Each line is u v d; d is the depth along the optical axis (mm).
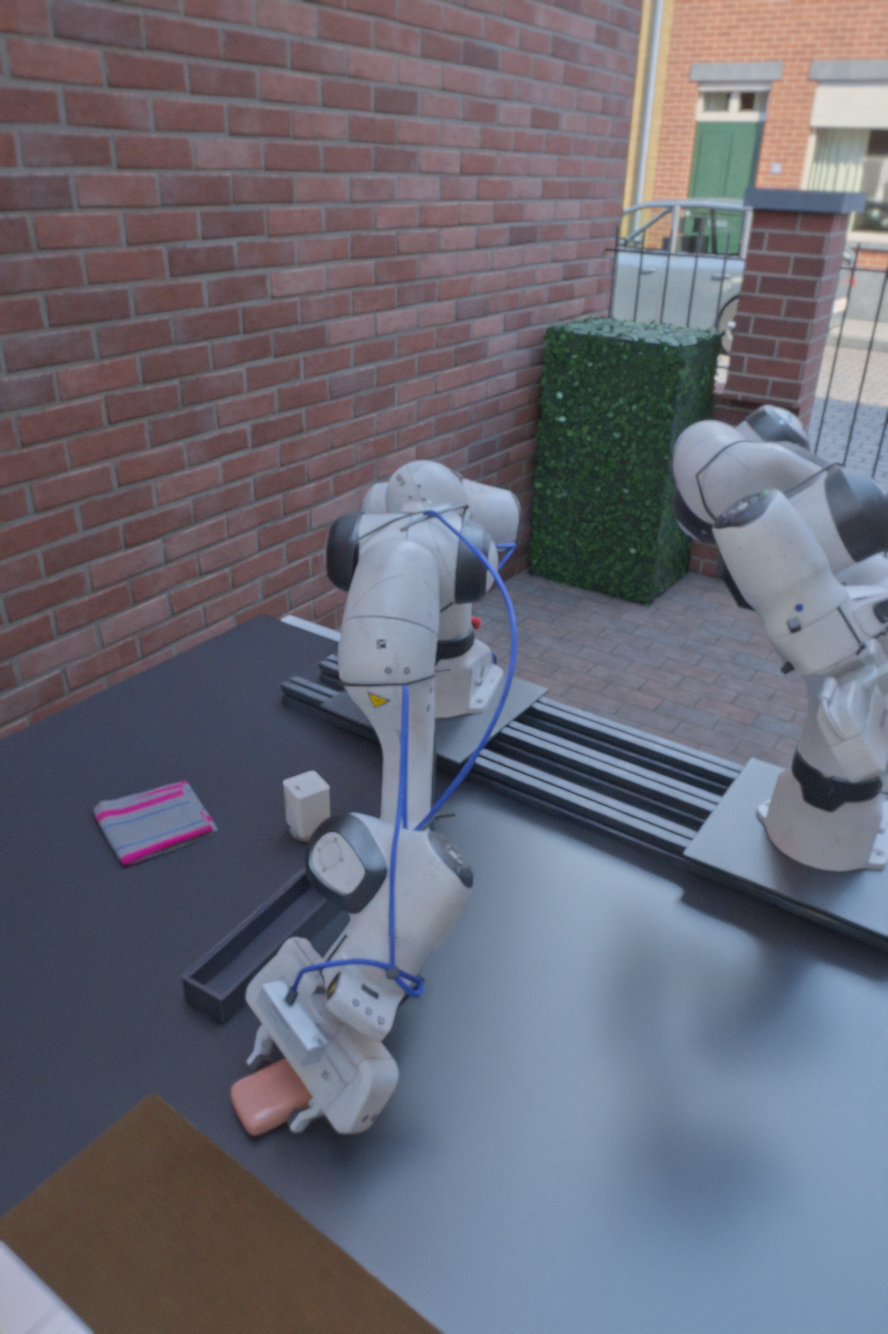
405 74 2594
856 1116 977
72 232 1895
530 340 3616
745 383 3676
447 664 1554
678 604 3867
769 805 1335
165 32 1937
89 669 2257
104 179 1920
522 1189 899
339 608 3061
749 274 3511
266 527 2650
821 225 3312
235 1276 818
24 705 2126
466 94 2853
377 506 1447
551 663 3376
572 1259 841
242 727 1627
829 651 897
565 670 3331
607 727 1592
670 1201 891
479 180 3033
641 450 3592
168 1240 844
